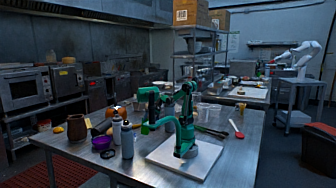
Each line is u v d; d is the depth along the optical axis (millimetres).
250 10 5021
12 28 3133
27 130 3163
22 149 2974
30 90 3022
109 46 4958
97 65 3870
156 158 1106
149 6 4168
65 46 3928
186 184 929
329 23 4386
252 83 2861
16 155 2820
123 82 4353
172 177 978
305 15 4535
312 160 2449
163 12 4713
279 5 4725
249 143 1296
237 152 1192
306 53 4659
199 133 1443
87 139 1388
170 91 2573
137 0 3786
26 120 3434
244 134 1423
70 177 2301
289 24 4705
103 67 4588
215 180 953
